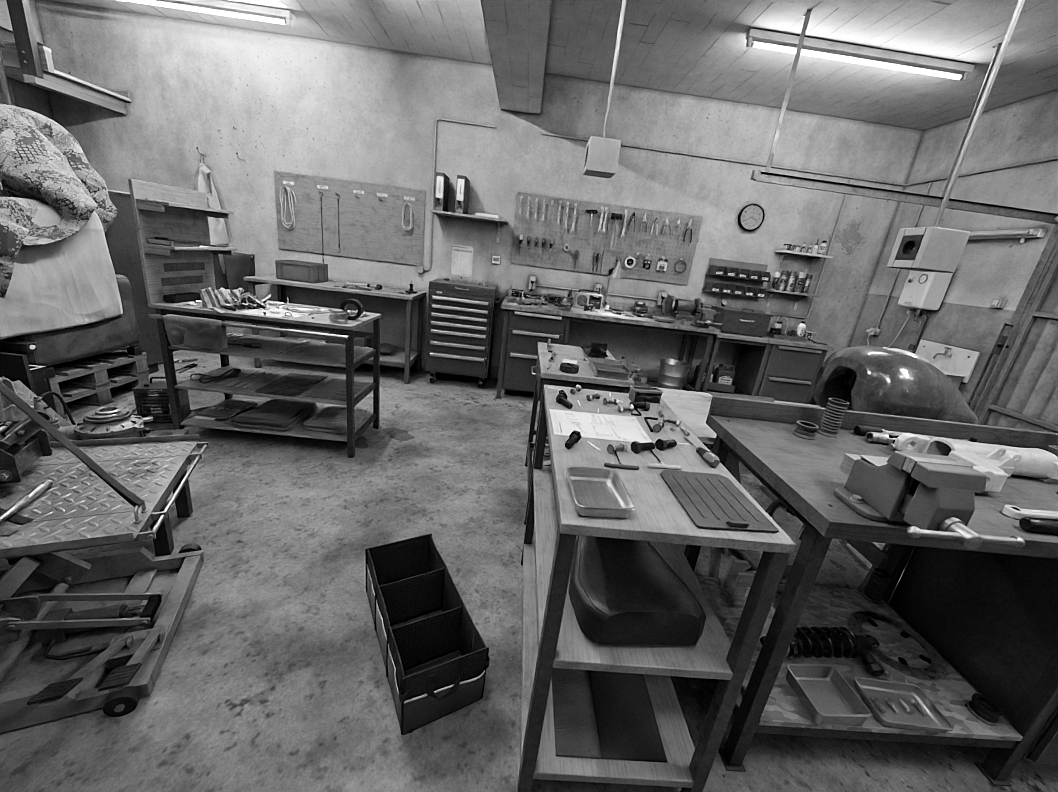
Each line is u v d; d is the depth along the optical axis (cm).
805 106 377.5
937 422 153.6
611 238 420.9
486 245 422.0
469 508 229.2
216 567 170.1
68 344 262.7
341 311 240.6
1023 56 263.9
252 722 119.2
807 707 120.5
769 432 141.0
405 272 428.5
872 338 431.3
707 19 267.6
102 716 116.1
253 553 179.7
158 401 279.8
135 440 149.5
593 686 128.9
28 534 103.7
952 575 149.0
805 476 111.4
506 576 184.6
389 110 384.2
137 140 387.6
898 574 167.3
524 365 392.5
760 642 142.6
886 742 135.2
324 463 255.2
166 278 240.8
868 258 433.0
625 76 363.3
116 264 314.5
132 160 392.5
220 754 111.2
